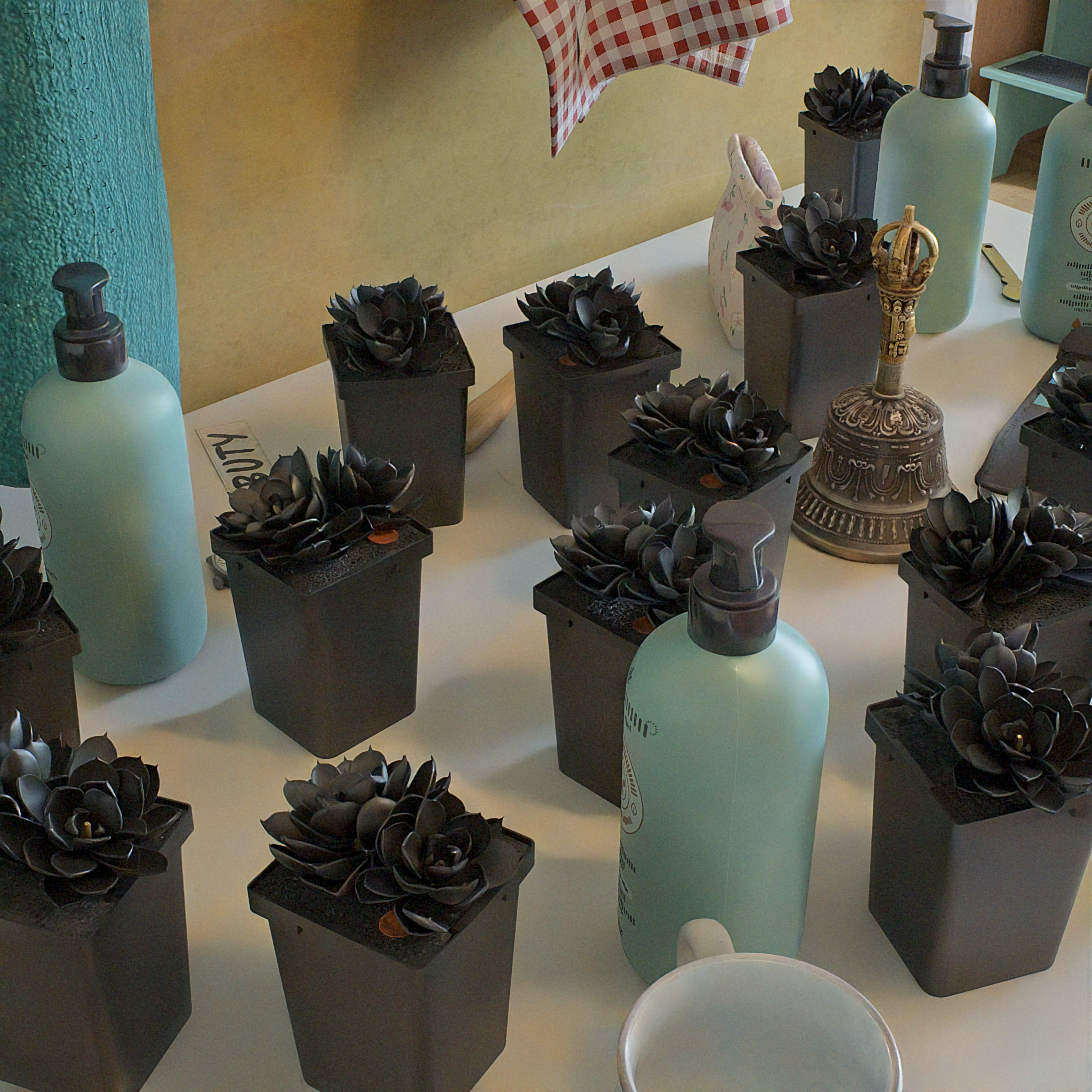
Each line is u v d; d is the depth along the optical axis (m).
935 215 1.081
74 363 0.742
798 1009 0.567
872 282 0.975
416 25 1.069
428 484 0.918
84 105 0.791
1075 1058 0.630
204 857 0.720
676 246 1.254
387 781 0.564
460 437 0.906
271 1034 0.640
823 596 0.880
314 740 0.768
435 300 0.891
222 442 1.011
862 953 0.674
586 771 0.750
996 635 0.626
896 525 0.901
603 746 0.733
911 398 0.902
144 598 0.787
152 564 0.781
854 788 0.756
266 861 0.718
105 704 0.806
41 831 0.575
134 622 0.791
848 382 1.003
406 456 0.905
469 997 0.587
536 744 0.782
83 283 0.729
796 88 1.341
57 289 0.731
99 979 0.569
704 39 1.028
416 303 0.877
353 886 0.550
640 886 0.629
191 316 1.043
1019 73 3.359
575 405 0.886
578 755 0.749
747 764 0.579
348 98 1.056
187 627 0.812
